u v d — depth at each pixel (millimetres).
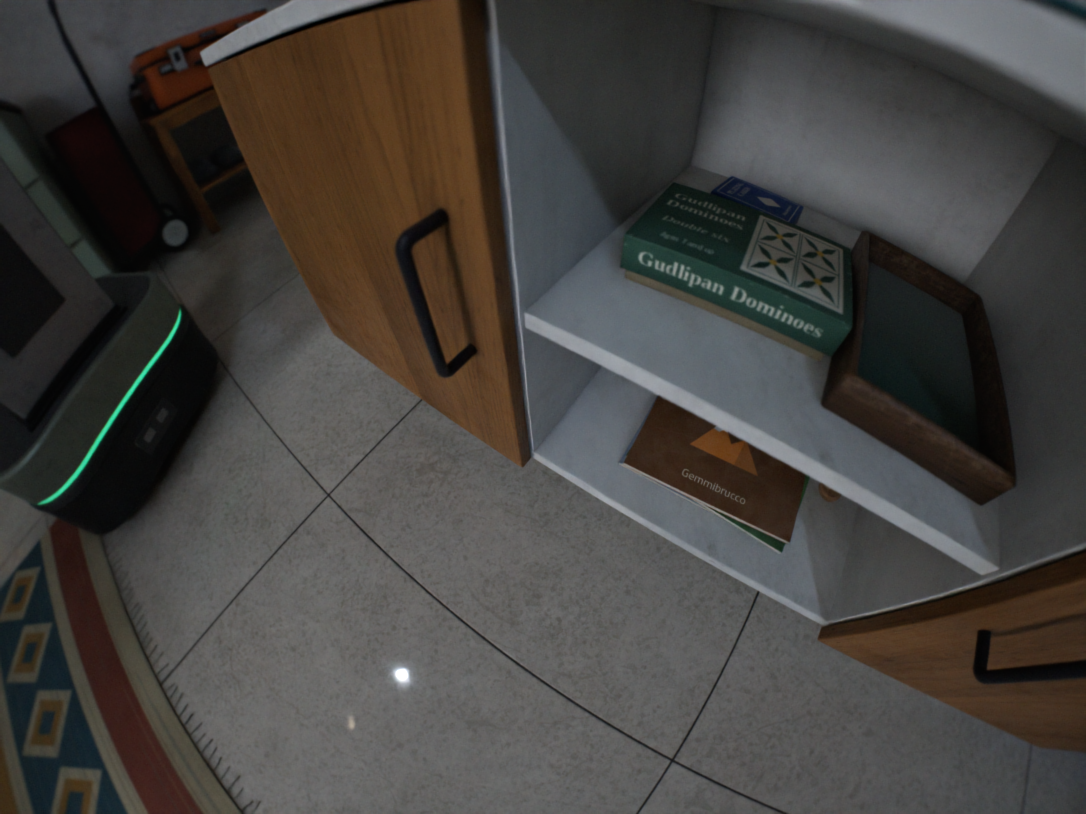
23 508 468
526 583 473
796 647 396
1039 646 121
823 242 271
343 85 182
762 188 378
